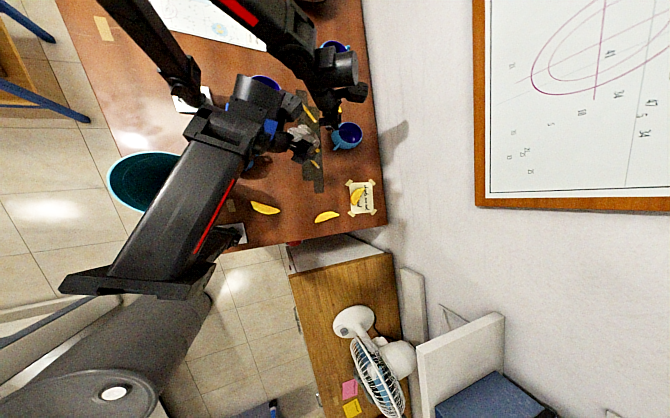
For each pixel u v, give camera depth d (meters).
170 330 0.945
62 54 0.992
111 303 1.157
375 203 0.750
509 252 0.396
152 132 0.491
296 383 1.787
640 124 0.217
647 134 0.215
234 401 1.607
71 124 1.042
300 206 0.651
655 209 0.221
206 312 1.289
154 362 0.793
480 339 0.416
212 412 1.557
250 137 0.208
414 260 0.702
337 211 0.701
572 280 0.317
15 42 0.936
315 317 0.738
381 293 0.831
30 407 0.620
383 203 0.763
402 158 0.629
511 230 0.383
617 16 0.214
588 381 0.329
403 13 0.493
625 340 0.280
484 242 0.441
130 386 0.717
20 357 0.742
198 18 0.484
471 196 0.443
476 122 0.376
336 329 0.749
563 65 0.258
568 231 0.308
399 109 0.588
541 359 0.389
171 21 0.467
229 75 0.527
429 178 0.545
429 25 0.437
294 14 0.271
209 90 0.517
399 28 0.516
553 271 0.337
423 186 0.573
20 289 1.073
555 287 0.340
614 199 0.246
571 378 0.350
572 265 0.313
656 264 0.241
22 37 0.941
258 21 0.252
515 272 0.395
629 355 0.280
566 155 0.275
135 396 0.718
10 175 0.996
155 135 0.494
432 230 0.582
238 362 1.566
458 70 0.403
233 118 0.204
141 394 0.724
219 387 1.545
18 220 1.030
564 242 0.315
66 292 0.145
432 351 0.367
